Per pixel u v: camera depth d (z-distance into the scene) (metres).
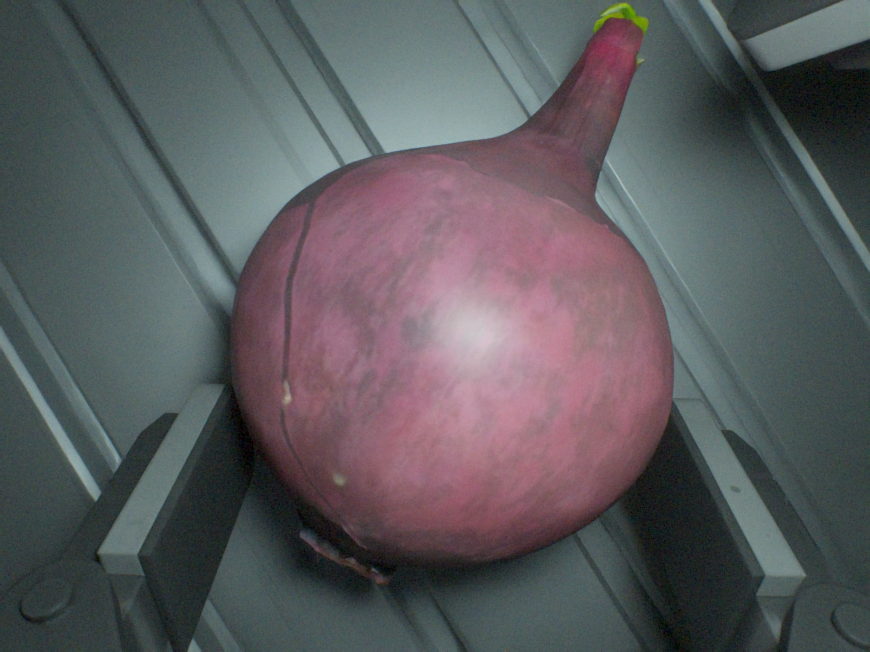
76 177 0.137
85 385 0.136
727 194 0.143
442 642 0.149
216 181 0.139
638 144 0.143
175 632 0.079
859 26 0.056
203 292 0.139
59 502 0.135
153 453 0.091
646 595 0.151
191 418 0.092
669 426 0.096
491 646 0.137
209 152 0.139
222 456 0.095
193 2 0.140
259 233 0.139
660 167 0.143
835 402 0.143
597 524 0.151
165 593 0.075
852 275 0.151
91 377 0.136
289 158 0.139
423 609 0.149
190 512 0.082
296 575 0.136
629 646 0.139
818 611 0.064
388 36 0.141
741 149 0.144
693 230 0.143
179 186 0.139
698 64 0.144
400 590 0.149
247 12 0.141
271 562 0.136
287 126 0.140
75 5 0.139
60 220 0.137
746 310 0.143
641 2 0.144
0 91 0.137
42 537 0.134
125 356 0.136
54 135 0.137
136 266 0.137
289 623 0.136
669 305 0.154
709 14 0.146
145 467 0.088
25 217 0.136
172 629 0.078
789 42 0.062
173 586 0.077
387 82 0.141
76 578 0.066
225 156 0.139
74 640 0.060
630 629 0.139
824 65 0.145
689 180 0.143
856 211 0.144
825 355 0.143
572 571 0.139
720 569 0.077
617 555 0.151
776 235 0.143
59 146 0.137
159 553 0.073
